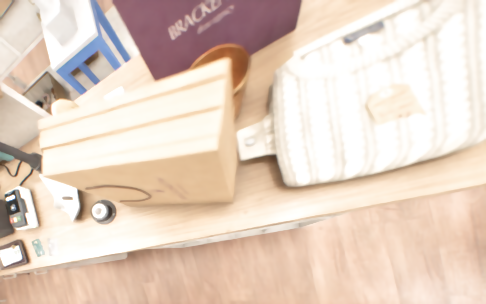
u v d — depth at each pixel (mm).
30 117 490
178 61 308
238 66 281
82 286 1905
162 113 178
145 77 399
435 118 215
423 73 215
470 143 215
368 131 238
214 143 163
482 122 203
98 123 210
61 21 726
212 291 1354
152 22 252
